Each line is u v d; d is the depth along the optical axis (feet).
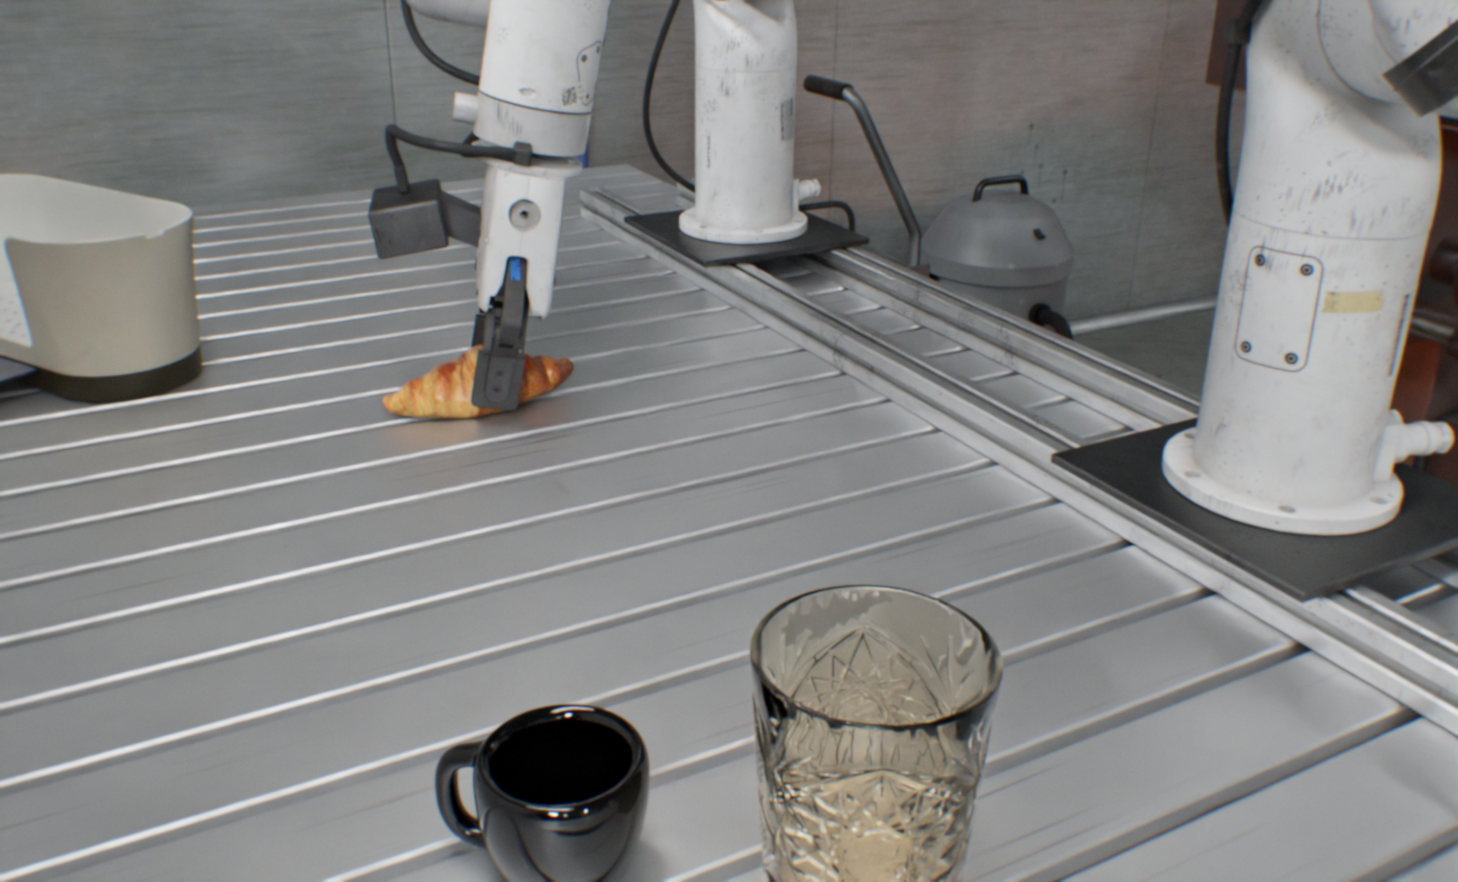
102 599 2.145
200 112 7.247
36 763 1.748
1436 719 1.855
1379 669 1.928
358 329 3.438
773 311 3.473
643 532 2.385
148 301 2.894
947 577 2.241
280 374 3.122
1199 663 2.001
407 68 7.685
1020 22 9.619
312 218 4.555
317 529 2.383
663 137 8.608
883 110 9.334
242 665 1.970
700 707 1.882
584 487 2.559
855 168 9.397
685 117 8.631
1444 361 6.639
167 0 6.978
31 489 2.535
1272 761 1.779
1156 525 2.294
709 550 2.323
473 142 2.763
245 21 7.191
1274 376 2.132
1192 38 10.457
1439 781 1.743
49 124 6.925
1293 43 1.993
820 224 4.071
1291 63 2.022
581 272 3.958
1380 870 1.604
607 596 2.170
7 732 1.810
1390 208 1.990
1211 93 10.766
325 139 7.611
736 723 1.847
